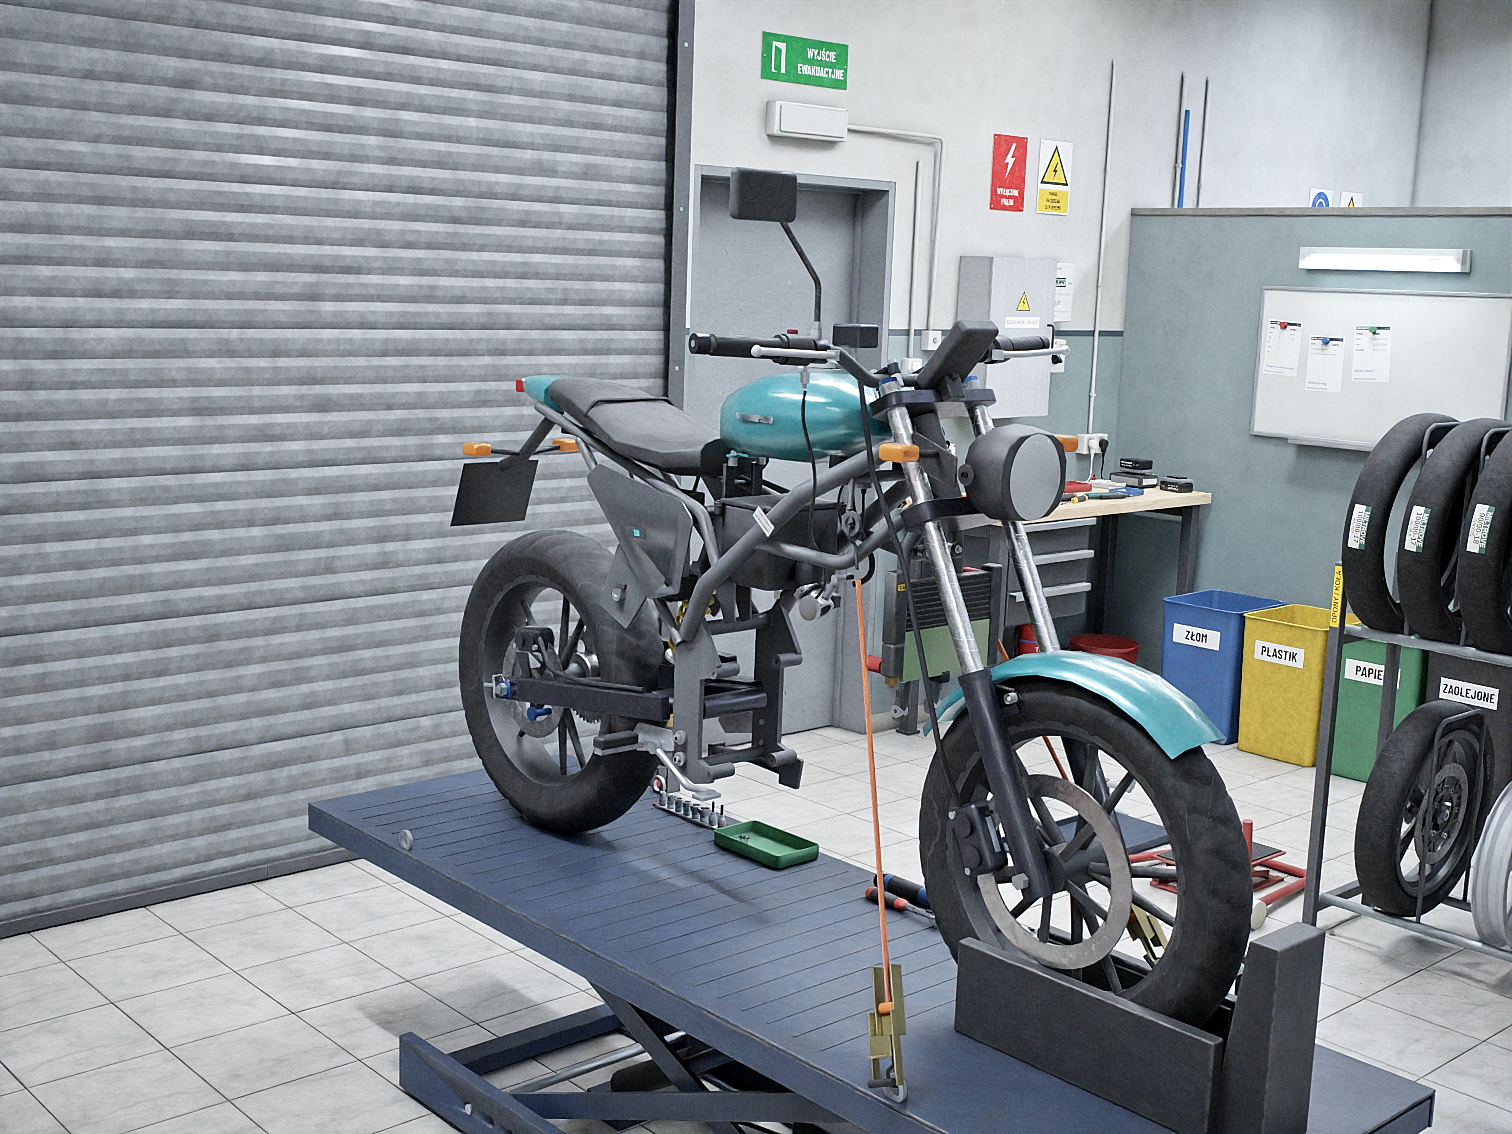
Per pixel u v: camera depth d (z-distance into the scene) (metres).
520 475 3.709
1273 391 6.721
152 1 4.298
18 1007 3.931
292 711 4.804
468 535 5.121
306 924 4.479
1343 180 8.216
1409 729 4.400
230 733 4.682
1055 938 2.719
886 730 6.597
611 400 3.275
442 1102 3.470
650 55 5.347
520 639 3.494
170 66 4.342
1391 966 4.458
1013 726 2.623
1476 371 6.117
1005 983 2.615
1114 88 6.926
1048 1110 2.455
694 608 3.025
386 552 4.935
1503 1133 3.587
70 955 4.230
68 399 4.276
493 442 5.134
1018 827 2.533
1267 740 6.394
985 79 6.433
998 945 2.703
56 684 4.344
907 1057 2.606
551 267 5.192
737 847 3.483
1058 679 2.557
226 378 4.544
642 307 5.453
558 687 3.349
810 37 5.821
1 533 4.206
